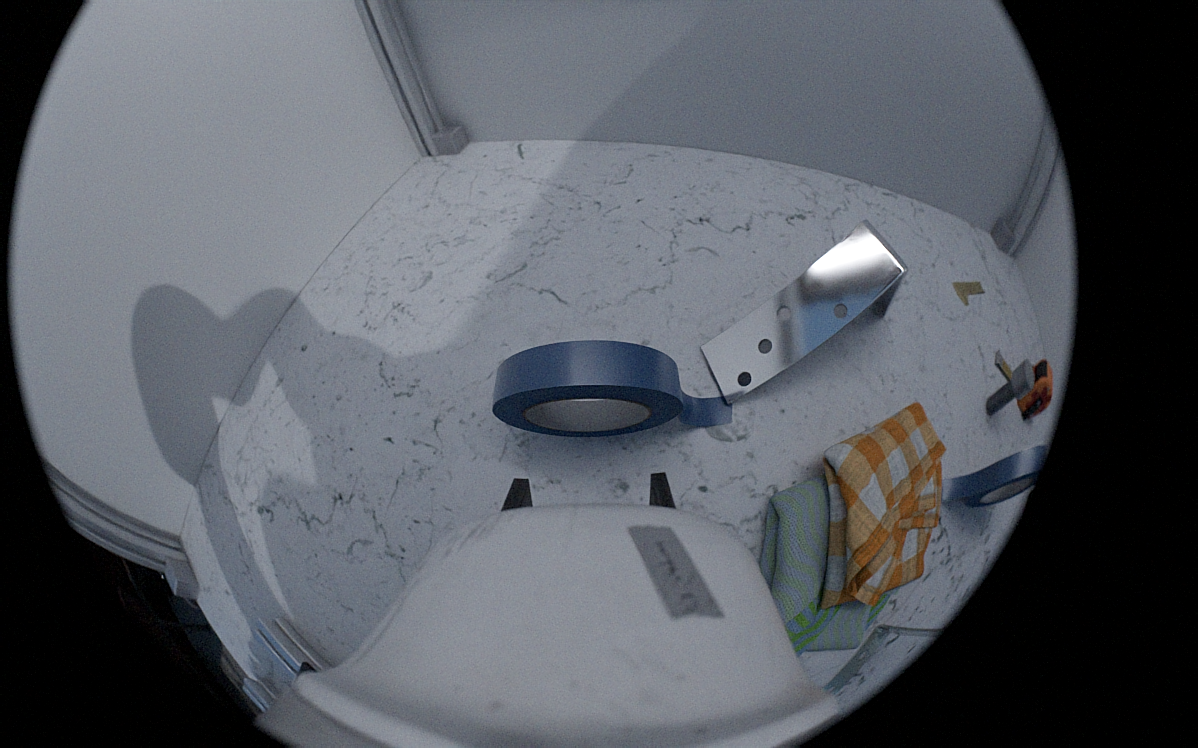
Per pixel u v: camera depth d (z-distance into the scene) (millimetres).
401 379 238
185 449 177
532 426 169
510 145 453
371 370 249
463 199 383
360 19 312
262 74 225
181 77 135
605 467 172
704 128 338
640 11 259
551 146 426
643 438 178
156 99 117
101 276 95
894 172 233
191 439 188
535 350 133
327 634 96
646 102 344
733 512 134
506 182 387
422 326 269
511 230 326
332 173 357
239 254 258
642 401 129
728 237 263
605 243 288
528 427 172
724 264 246
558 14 292
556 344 130
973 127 103
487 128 461
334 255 375
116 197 103
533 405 138
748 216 274
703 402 180
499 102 417
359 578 135
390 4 310
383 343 265
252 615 87
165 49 100
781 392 170
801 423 153
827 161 285
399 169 465
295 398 242
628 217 304
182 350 193
